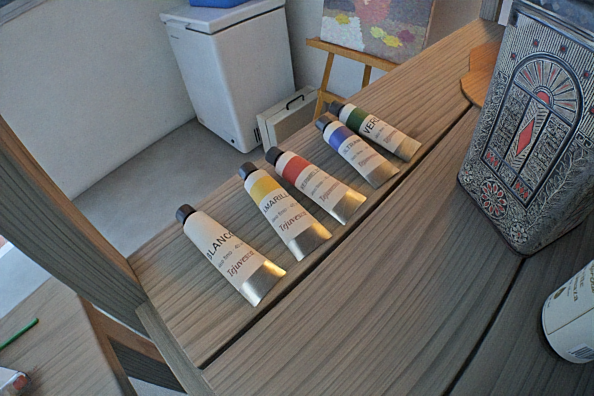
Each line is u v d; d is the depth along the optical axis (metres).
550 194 0.172
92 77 1.525
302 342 0.201
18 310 0.362
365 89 0.394
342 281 0.227
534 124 0.169
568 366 0.160
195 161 1.887
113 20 1.436
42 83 1.322
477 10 0.903
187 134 2.089
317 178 0.274
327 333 0.203
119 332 0.496
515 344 0.179
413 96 0.376
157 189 1.763
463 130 0.325
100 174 1.878
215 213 0.282
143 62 1.713
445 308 0.204
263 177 0.270
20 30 1.097
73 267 0.182
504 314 0.194
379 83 0.402
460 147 0.308
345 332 0.202
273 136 1.620
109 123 1.755
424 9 0.848
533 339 0.178
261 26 1.400
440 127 0.332
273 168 0.312
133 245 1.512
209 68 1.459
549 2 0.124
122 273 0.219
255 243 0.257
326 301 0.218
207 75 1.526
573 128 0.141
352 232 0.255
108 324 0.475
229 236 0.243
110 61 1.556
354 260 0.238
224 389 0.183
